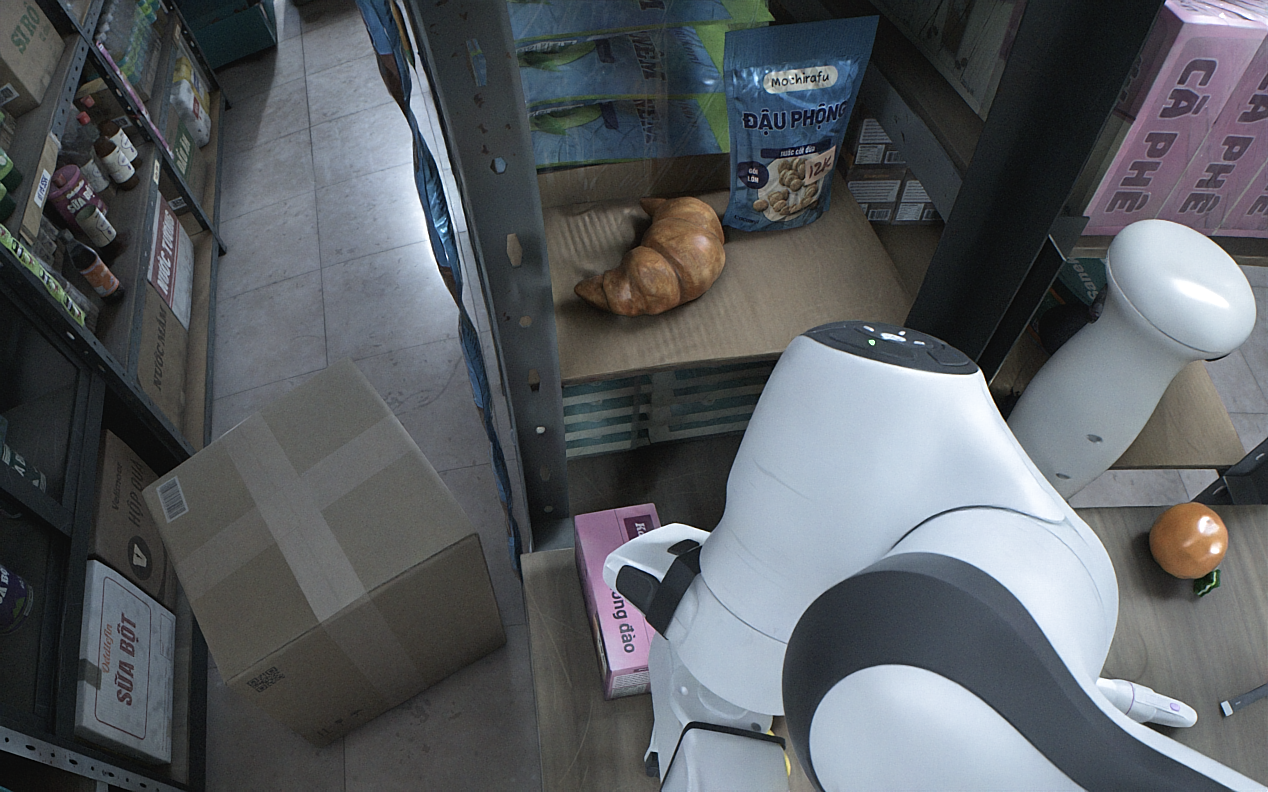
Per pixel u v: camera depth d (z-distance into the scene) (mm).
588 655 580
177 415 1930
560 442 514
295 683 1367
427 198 307
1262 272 734
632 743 554
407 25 2097
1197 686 336
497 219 320
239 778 1808
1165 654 353
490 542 1640
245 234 2171
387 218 1938
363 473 1223
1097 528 389
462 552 1153
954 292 288
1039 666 132
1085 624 147
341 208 2022
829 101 286
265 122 2275
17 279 1214
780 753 326
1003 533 166
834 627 184
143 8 1791
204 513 1352
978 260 260
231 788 1812
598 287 424
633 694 553
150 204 1700
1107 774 121
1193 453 344
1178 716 330
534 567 611
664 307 406
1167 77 119
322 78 2210
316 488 1257
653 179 424
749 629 281
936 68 265
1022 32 136
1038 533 163
